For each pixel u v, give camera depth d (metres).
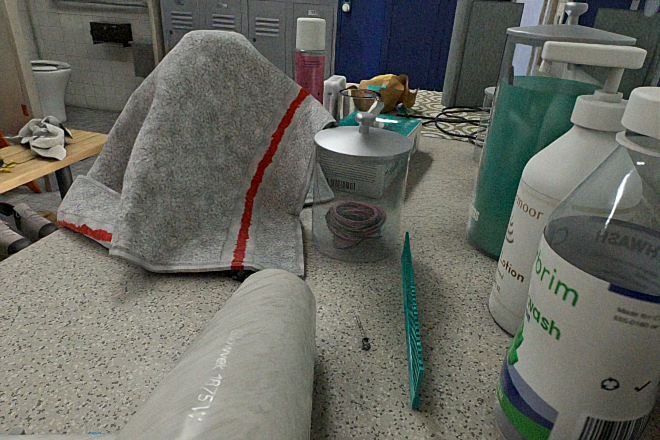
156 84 0.454
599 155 0.287
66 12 3.738
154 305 0.362
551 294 0.219
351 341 0.337
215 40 0.442
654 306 0.189
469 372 0.316
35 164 1.677
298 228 0.478
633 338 0.198
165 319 0.348
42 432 0.257
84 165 2.879
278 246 0.444
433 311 0.374
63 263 0.407
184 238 0.420
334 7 2.707
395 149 0.396
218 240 0.430
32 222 1.773
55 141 1.725
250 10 2.855
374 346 0.334
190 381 0.194
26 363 0.302
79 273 0.395
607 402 0.219
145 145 0.409
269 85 0.468
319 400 0.288
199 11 2.950
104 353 0.313
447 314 0.371
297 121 0.481
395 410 0.284
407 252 0.393
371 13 2.664
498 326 0.361
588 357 0.213
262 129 0.483
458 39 0.974
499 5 0.958
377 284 0.404
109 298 0.367
